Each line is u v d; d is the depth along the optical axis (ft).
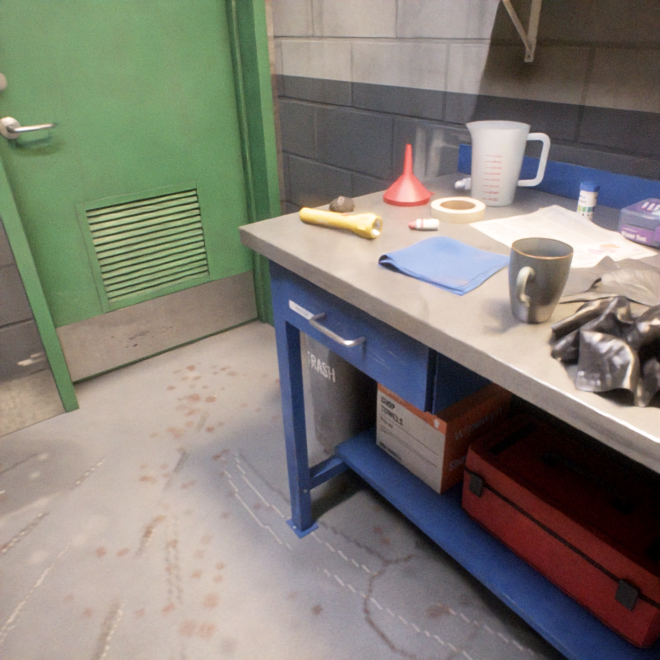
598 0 3.705
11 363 6.350
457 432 4.488
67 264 6.826
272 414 6.824
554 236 3.562
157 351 8.044
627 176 3.865
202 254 7.927
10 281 6.012
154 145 6.905
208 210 7.680
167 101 6.796
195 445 6.370
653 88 3.611
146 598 4.699
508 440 4.263
